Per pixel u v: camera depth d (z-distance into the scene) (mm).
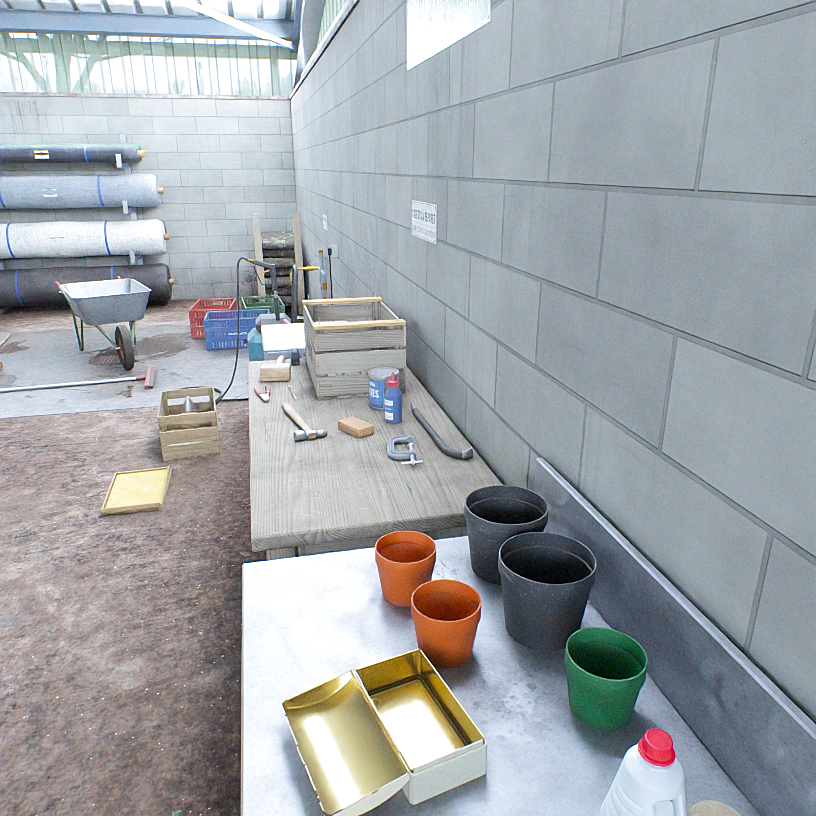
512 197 1589
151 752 1984
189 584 2780
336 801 867
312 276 7150
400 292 2895
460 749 897
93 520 3287
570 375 1365
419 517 1609
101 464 3905
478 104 1764
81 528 3215
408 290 2741
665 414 1052
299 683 1095
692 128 935
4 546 3066
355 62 3531
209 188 8318
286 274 7745
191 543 3082
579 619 1159
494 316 1774
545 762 948
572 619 1142
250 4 7455
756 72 812
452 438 2072
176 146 8081
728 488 921
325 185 5312
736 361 886
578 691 996
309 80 5861
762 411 847
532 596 1117
